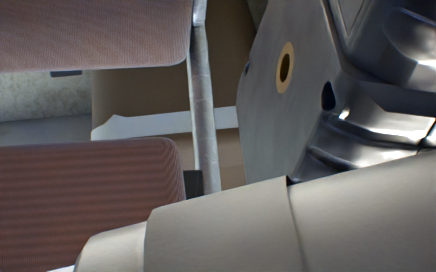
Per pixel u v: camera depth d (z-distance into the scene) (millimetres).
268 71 167
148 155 870
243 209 91
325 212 89
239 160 1305
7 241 818
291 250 84
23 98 1687
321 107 138
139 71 1371
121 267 90
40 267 809
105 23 897
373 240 84
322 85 139
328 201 91
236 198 94
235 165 1310
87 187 849
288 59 160
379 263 83
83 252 95
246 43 1416
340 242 85
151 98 1337
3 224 825
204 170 907
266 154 162
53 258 814
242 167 1316
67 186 848
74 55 927
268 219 88
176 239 90
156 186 856
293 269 83
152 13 895
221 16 1446
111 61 940
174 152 879
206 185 899
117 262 91
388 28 127
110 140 880
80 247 821
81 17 887
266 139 163
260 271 84
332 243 85
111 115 1323
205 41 985
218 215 92
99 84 1377
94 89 1386
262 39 174
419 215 85
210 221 91
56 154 863
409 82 131
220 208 93
